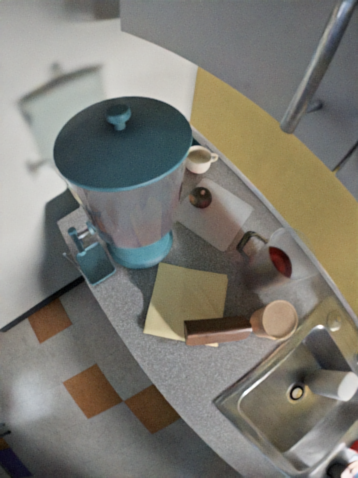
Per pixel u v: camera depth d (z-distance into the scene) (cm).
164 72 59.2
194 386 53.2
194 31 19.4
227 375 54.9
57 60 36.9
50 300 138.7
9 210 63.7
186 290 63.2
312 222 62.9
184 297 62.4
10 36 23.2
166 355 56.2
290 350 58.1
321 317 62.5
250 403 65.4
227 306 62.7
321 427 57.3
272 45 14.2
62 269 119.7
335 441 44.7
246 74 18.8
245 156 73.0
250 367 56.1
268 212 76.2
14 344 125.6
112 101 35.0
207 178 79.3
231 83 21.2
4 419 97.2
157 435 112.5
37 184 64.9
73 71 42.4
